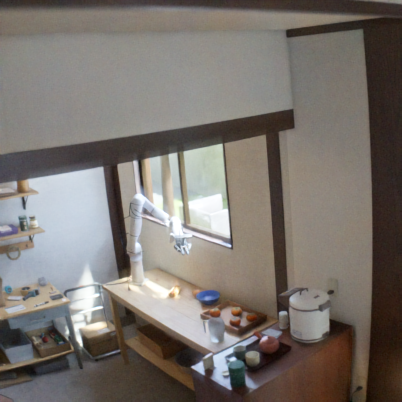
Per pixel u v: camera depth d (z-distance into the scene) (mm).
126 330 4122
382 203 2289
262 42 2579
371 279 2348
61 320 3775
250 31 2524
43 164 1741
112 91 1975
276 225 2838
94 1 901
